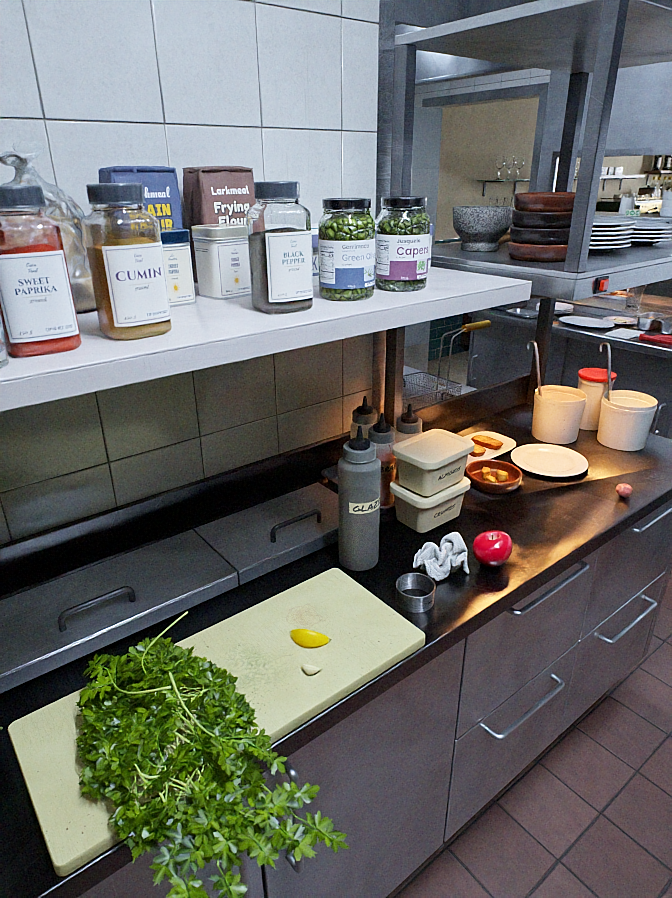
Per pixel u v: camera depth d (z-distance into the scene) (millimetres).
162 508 1287
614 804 1692
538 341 1942
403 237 979
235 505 1408
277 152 1204
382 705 1056
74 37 930
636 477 1539
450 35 1165
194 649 971
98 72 965
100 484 1201
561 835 1615
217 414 1319
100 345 722
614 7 916
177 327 803
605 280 1130
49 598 1069
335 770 1030
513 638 1305
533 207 1180
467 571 1177
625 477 1540
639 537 1589
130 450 1218
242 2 1067
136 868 801
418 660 992
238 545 1216
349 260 920
